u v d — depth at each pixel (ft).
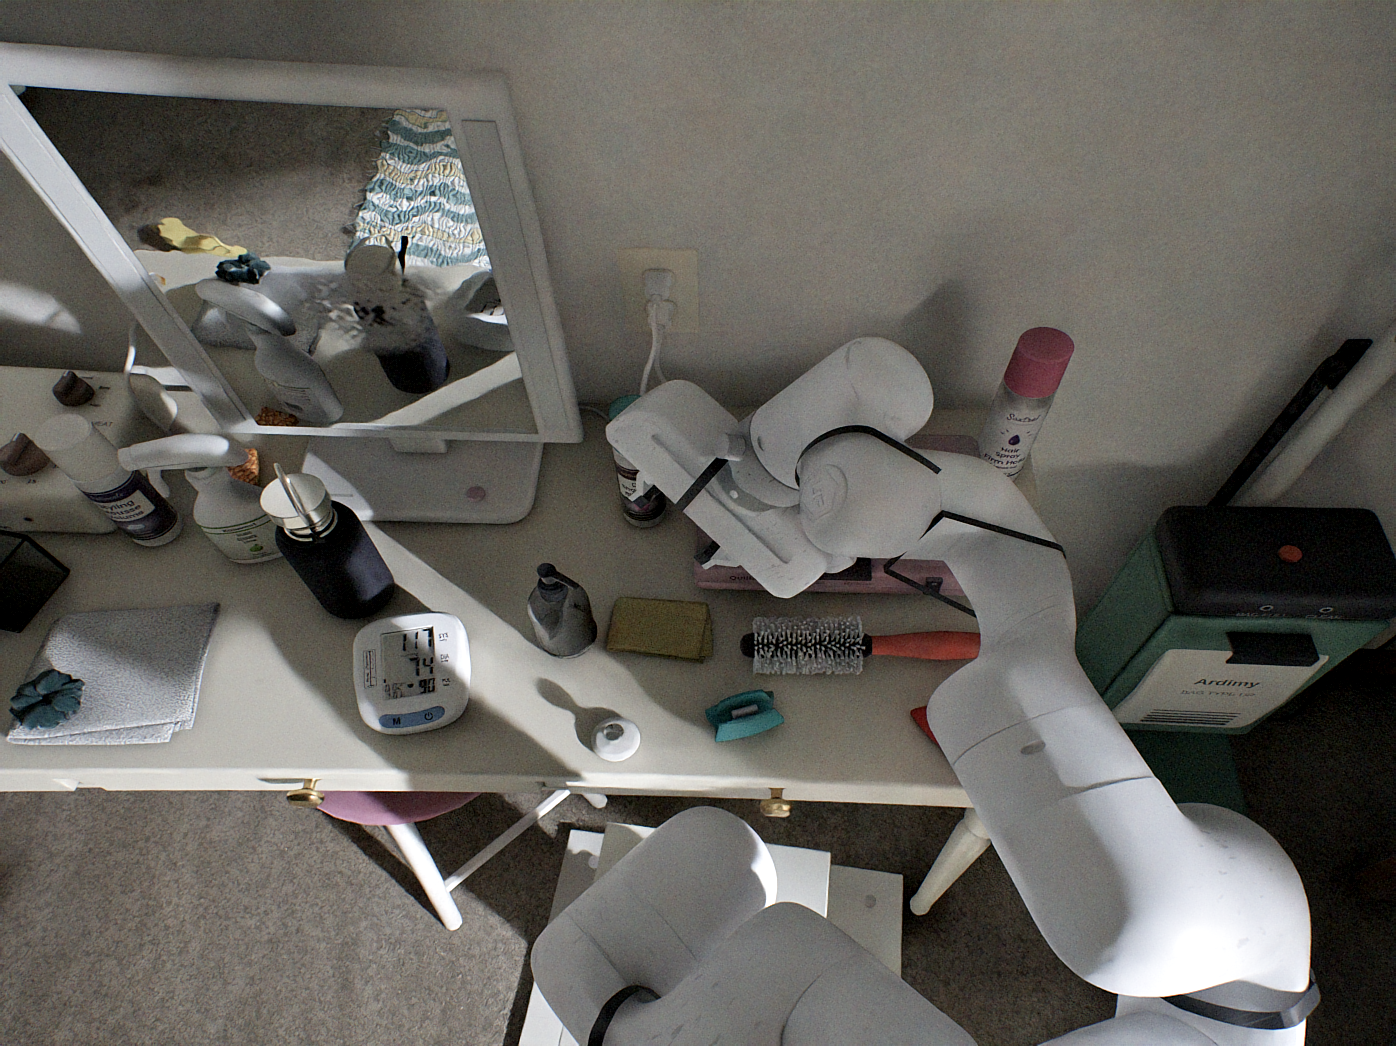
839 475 1.915
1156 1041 1.663
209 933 5.244
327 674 3.367
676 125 3.007
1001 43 2.778
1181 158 3.074
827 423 2.004
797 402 2.113
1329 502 4.591
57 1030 5.031
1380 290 3.514
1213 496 4.575
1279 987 1.676
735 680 3.333
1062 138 3.018
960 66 2.833
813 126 2.996
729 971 1.989
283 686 3.346
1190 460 4.349
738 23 2.745
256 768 3.189
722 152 3.080
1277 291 3.519
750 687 3.318
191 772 3.196
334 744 3.227
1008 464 3.649
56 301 3.769
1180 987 1.503
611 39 2.795
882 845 5.428
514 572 3.587
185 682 3.311
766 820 5.507
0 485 3.526
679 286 3.532
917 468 1.951
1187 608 3.950
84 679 3.329
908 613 3.473
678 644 3.365
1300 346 3.745
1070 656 1.741
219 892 5.353
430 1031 4.967
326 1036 4.970
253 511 3.393
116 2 2.801
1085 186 3.159
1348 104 2.934
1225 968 1.522
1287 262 3.410
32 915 5.324
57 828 5.567
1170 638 4.161
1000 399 3.428
